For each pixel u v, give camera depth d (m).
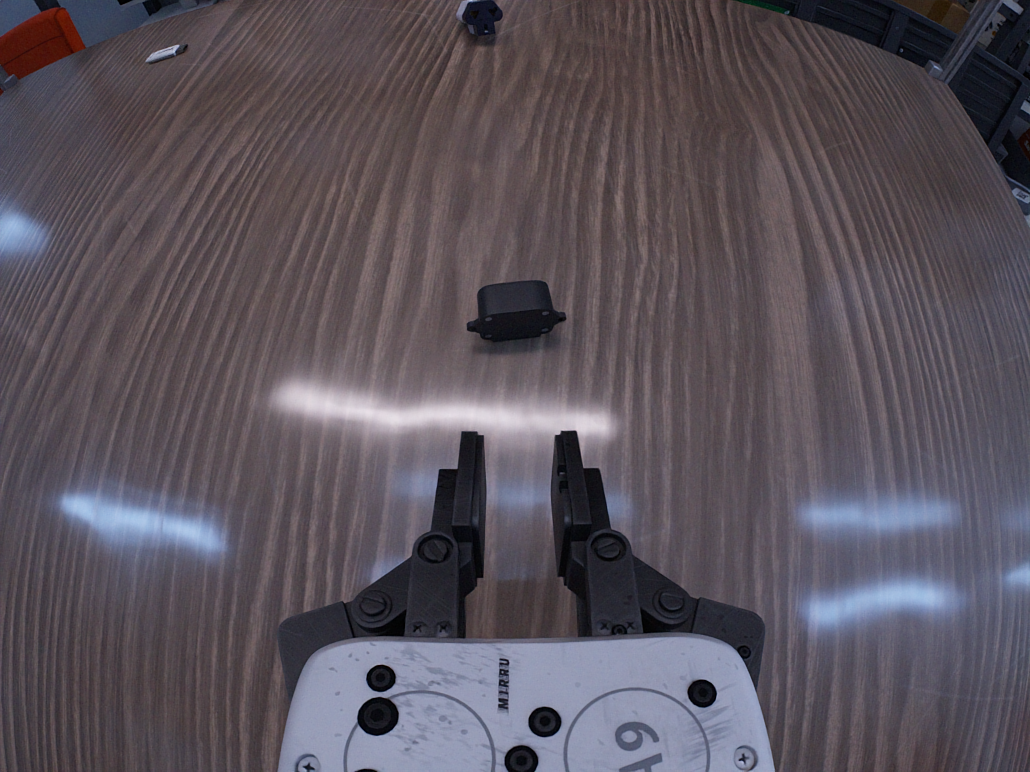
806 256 0.296
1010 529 0.227
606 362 0.267
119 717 0.191
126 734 0.187
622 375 0.264
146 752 0.185
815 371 0.266
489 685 0.084
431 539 0.125
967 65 0.570
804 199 0.314
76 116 0.381
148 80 0.389
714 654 0.089
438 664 0.089
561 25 0.389
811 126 0.348
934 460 0.246
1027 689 0.184
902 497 0.239
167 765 0.184
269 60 0.379
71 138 0.365
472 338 0.272
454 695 0.082
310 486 0.243
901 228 0.311
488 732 0.076
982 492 0.237
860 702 0.199
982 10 0.295
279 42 0.392
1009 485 0.238
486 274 0.286
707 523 0.237
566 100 0.344
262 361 0.267
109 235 0.307
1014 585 0.213
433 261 0.289
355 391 0.261
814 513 0.237
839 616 0.217
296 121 0.341
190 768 0.185
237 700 0.202
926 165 0.344
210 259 0.294
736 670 0.086
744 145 0.332
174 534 0.231
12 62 0.652
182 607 0.218
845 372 0.266
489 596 0.225
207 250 0.296
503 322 0.251
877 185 0.326
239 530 0.234
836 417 0.256
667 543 0.234
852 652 0.209
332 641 0.105
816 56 0.397
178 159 0.333
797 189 0.318
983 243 0.313
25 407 0.256
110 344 0.272
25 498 0.233
